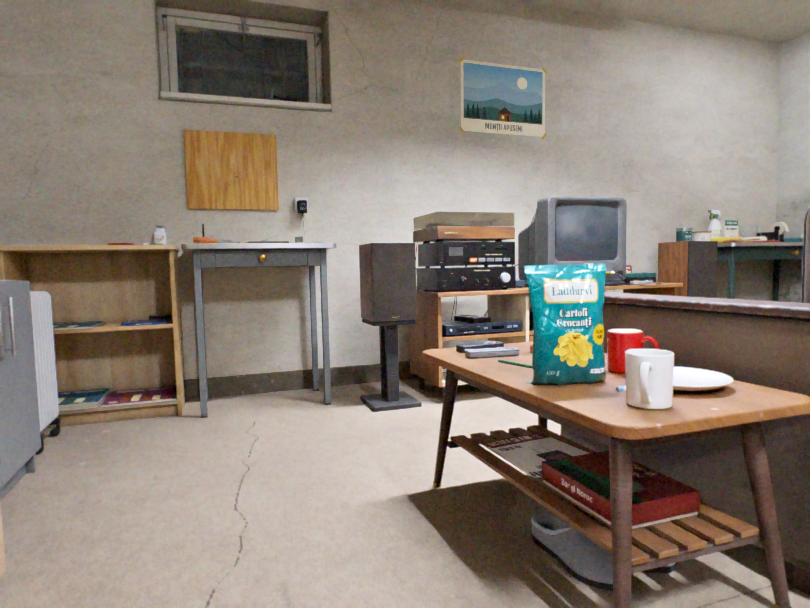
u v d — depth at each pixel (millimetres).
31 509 1584
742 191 4110
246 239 2942
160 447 2119
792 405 963
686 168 3918
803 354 1063
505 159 3431
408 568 1231
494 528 1410
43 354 2143
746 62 4044
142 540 1387
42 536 1420
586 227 2879
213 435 2258
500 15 3359
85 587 1185
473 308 3421
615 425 869
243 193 2906
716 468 1262
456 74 3286
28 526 1478
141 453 2053
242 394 2985
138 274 2763
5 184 2566
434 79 3242
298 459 1952
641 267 3838
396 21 3143
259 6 2944
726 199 4062
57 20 2595
